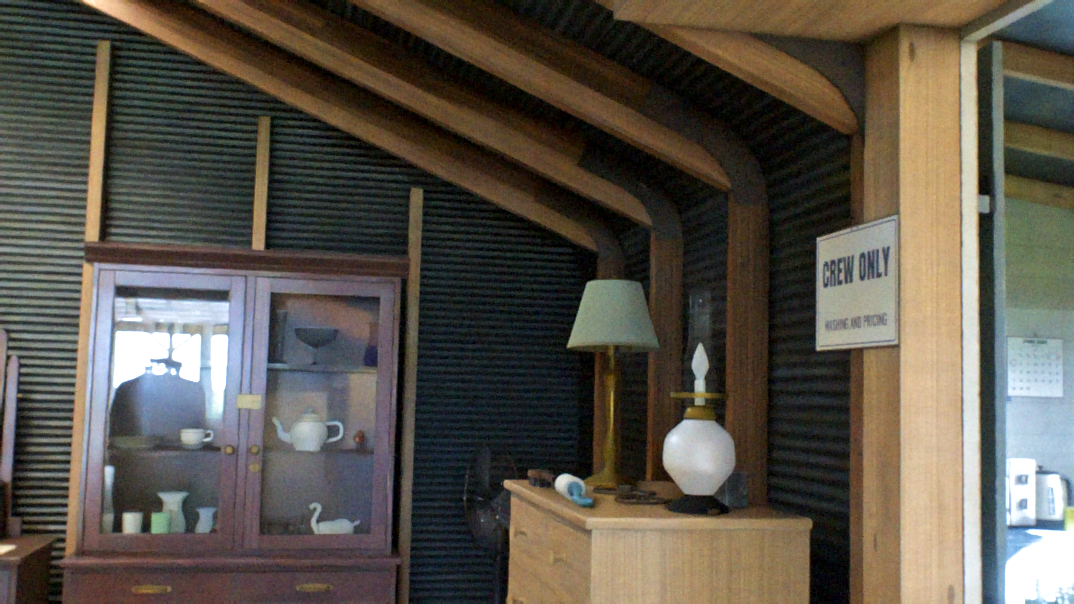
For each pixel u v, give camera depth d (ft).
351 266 12.291
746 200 8.442
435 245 14.077
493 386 14.074
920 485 5.939
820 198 7.648
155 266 11.904
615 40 7.970
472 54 8.092
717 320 9.520
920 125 6.115
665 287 10.377
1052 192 15.016
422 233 14.035
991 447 6.235
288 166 13.752
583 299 8.942
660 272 10.378
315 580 11.778
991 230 6.322
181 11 11.579
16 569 10.988
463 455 13.921
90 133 13.277
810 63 6.438
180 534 11.752
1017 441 15.286
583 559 6.689
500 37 8.148
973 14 5.979
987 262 6.351
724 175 8.444
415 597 13.660
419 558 13.715
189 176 13.479
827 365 7.478
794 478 7.903
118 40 13.433
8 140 13.058
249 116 13.691
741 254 8.420
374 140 11.909
